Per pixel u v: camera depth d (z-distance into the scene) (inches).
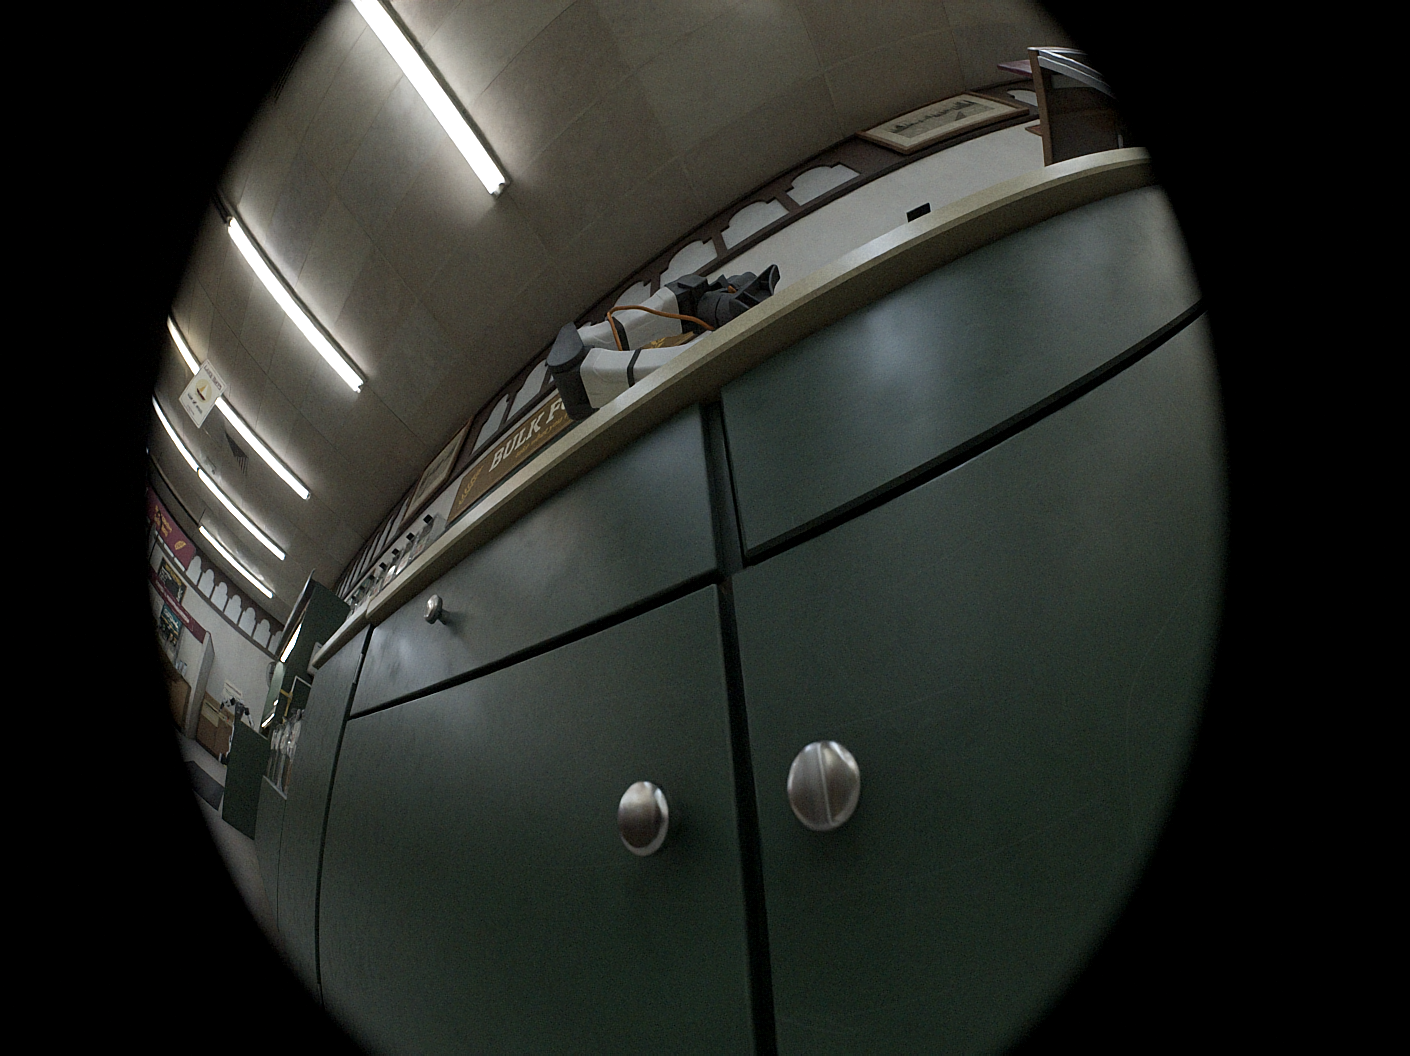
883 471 8.55
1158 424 4.47
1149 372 4.90
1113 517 4.78
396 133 72.52
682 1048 4.46
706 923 5.71
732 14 66.56
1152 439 4.52
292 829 19.95
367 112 64.71
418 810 11.39
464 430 133.04
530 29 64.08
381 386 127.00
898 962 3.89
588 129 84.83
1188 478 3.60
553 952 6.55
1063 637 4.73
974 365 8.32
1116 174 6.72
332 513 169.43
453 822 10.17
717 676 8.28
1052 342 7.14
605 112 82.35
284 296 88.44
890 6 59.61
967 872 4.06
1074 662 4.43
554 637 12.03
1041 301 7.79
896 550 7.40
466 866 9.00
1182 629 3.00
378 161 75.94
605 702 9.53
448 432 145.96
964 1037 2.52
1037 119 50.01
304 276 90.04
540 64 71.04
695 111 83.99
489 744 11.06
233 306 82.46
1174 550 3.57
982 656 5.53
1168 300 4.75
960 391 8.26
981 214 9.65
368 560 160.26
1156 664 3.26
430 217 92.11
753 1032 4.26
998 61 61.08
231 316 84.57
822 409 10.54
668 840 6.14
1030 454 6.44
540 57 69.78
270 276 82.07
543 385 106.32
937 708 5.61
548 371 110.51
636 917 6.33
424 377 128.10
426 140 76.94
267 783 37.63
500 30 62.26
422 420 140.40
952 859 4.31
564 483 16.90
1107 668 3.97
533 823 8.71
